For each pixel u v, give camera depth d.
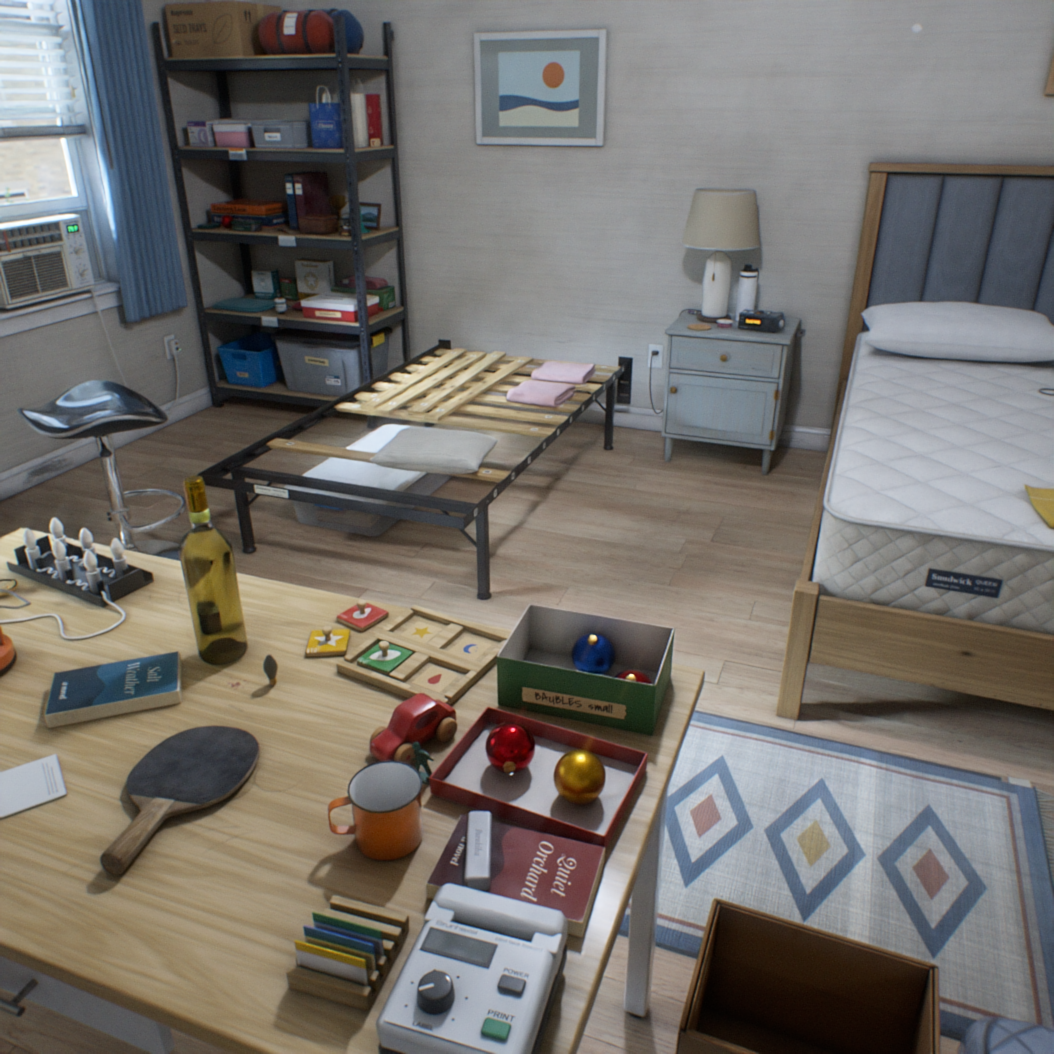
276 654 1.402
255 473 3.142
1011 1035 1.395
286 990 0.876
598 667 1.304
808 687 2.551
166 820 1.082
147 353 4.402
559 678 1.229
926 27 3.423
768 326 3.747
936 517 2.138
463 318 4.629
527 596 3.017
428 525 3.519
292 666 1.373
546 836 1.027
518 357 4.409
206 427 4.568
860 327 3.886
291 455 4.207
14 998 0.949
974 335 3.270
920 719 2.418
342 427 4.557
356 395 3.863
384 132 4.375
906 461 2.450
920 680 2.235
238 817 1.086
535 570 3.183
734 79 3.731
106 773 1.158
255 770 1.162
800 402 4.178
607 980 1.710
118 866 0.997
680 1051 1.336
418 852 1.035
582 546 3.349
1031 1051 1.368
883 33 3.480
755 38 3.643
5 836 1.060
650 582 3.101
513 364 4.229
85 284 3.938
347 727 1.240
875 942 1.778
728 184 3.905
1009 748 2.309
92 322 4.061
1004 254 3.577
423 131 4.302
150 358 4.425
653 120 3.910
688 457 4.162
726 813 2.098
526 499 3.740
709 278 3.870
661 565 3.211
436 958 0.827
